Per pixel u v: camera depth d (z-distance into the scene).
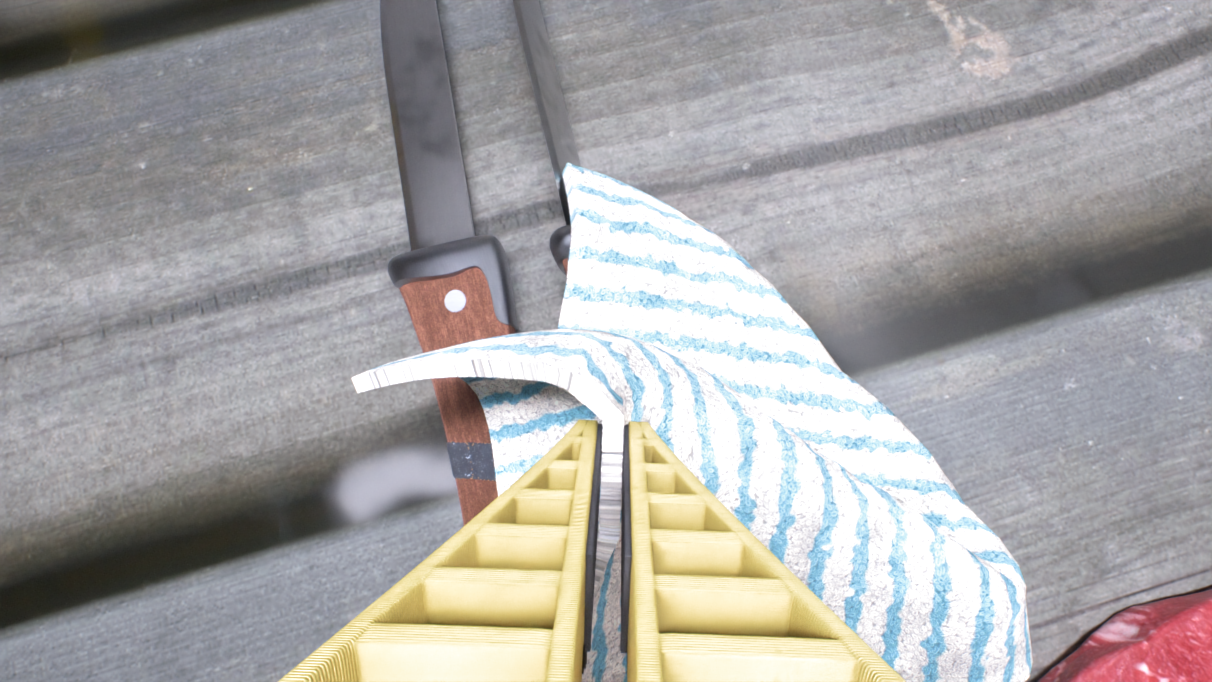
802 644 0.074
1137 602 0.206
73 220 0.228
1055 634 0.204
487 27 0.242
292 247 0.227
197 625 0.204
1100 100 0.237
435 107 0.226
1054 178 0.232
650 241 0.196
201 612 0.205
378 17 0.243
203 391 0.218
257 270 0.225
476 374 0.141
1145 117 0.236
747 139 0.234
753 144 0.234
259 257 0.226
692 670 0.073
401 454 0.214
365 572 0.207
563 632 0.074
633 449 0.123
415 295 0.213
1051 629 0.204
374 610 0.077
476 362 0.139
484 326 0.208
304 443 0.214
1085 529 0.210
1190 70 0.239
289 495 0.211
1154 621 0.193
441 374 0.145
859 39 0.242
